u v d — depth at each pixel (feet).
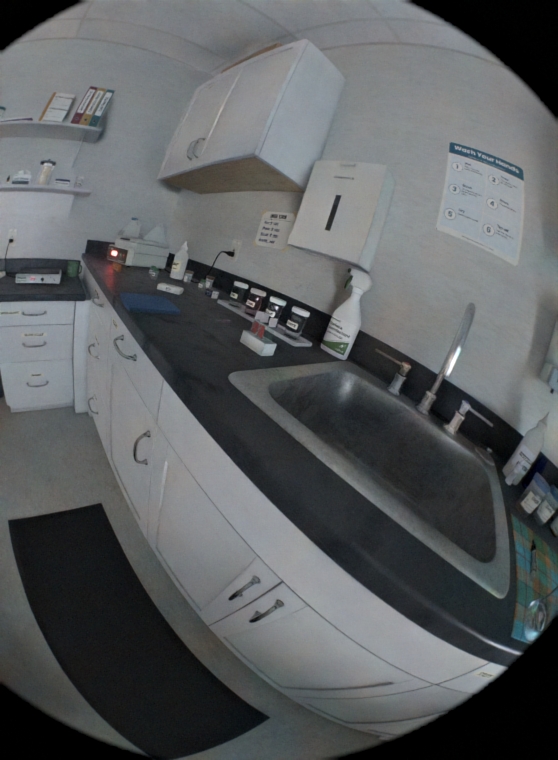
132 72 2.341
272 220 3.259
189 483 1.439
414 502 1.640
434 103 1.111
